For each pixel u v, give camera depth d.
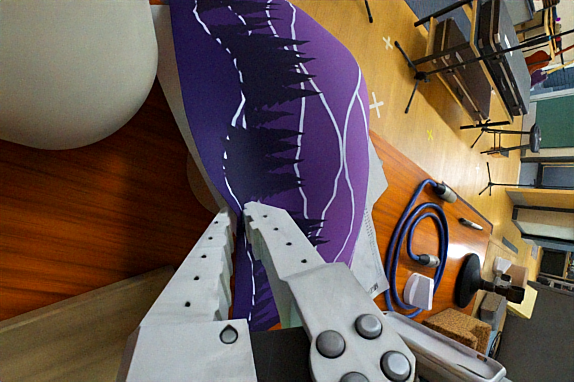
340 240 0.158
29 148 0.121
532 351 0.721
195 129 0.110
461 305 0.464
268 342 0.056
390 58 1.685
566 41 2.754
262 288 0.138
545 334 0.707
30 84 0.052
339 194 0.144
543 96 3.912
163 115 0.160
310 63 0.124
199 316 0.064
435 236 0.379
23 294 0.124
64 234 0.134
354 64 0.132
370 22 1.535
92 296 0.134
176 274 0.077
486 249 0.554
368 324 0.051
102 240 0.146
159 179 0.163
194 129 0.110
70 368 0.127
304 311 0.055
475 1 1.415
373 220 0.284
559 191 2.983
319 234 0.150
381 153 0.283
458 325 0.370
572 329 0.655
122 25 0.065
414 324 0.294
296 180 0.135
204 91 0.114
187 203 0.175
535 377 0.692
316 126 0.128
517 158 4.026
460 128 2.410
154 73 0.118
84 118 0.085
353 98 0.131
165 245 0.168
